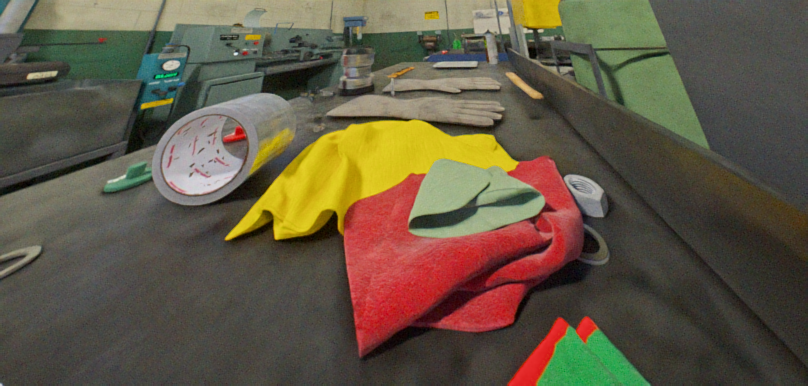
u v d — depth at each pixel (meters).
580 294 0.121
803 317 0.090
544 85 0.471
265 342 0.107
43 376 0.098
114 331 0.113
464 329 0.108
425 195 0.175
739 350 0.098
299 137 0.335
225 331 0.111
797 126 0.139
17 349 0.108
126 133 1.114
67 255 0.156
